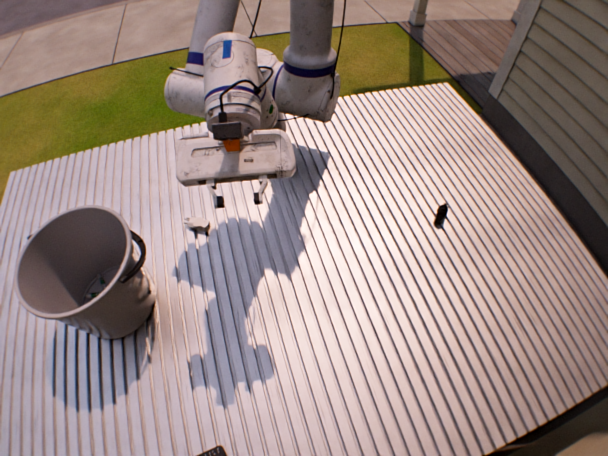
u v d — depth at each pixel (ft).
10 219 3.351
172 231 3.279
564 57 5.832
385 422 2.369
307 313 2.835
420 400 2.453
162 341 2.674
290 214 3.397
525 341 2.695
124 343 2.686
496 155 3.950
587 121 5.778
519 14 12.136
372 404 2.476
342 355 2.683
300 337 2.721
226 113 1.621
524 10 6.319
